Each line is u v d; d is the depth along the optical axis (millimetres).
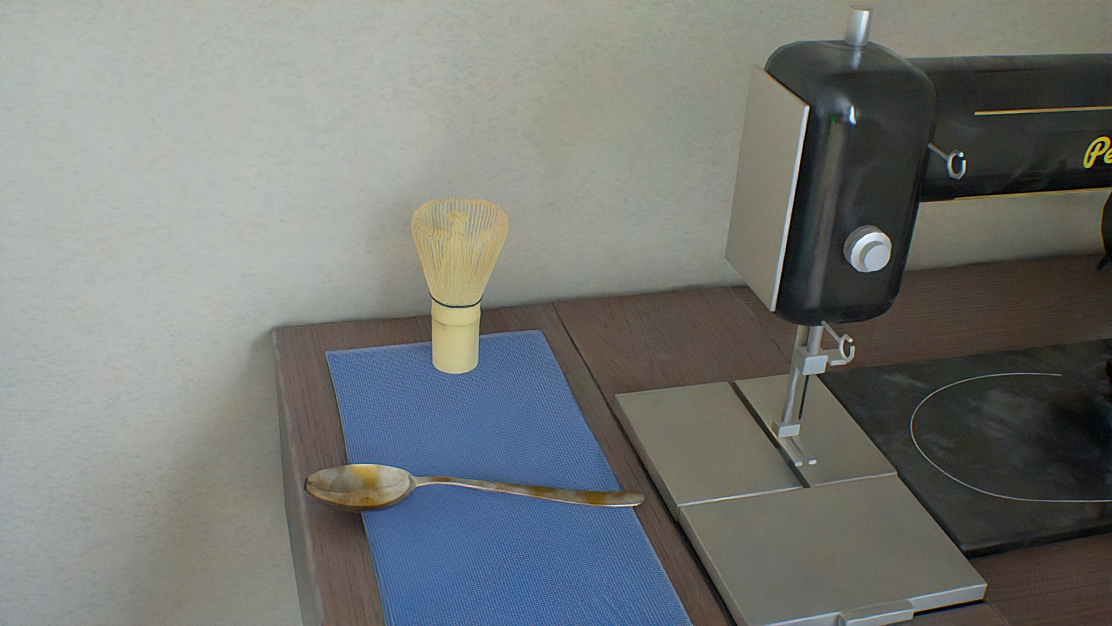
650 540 658
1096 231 1020
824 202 575
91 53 707
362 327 830
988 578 649
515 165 827
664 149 855
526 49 787
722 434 729
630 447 732
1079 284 963
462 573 622
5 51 691
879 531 659
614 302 885
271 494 903
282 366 782
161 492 873
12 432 814
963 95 584
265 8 724
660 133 848
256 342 835
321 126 772
